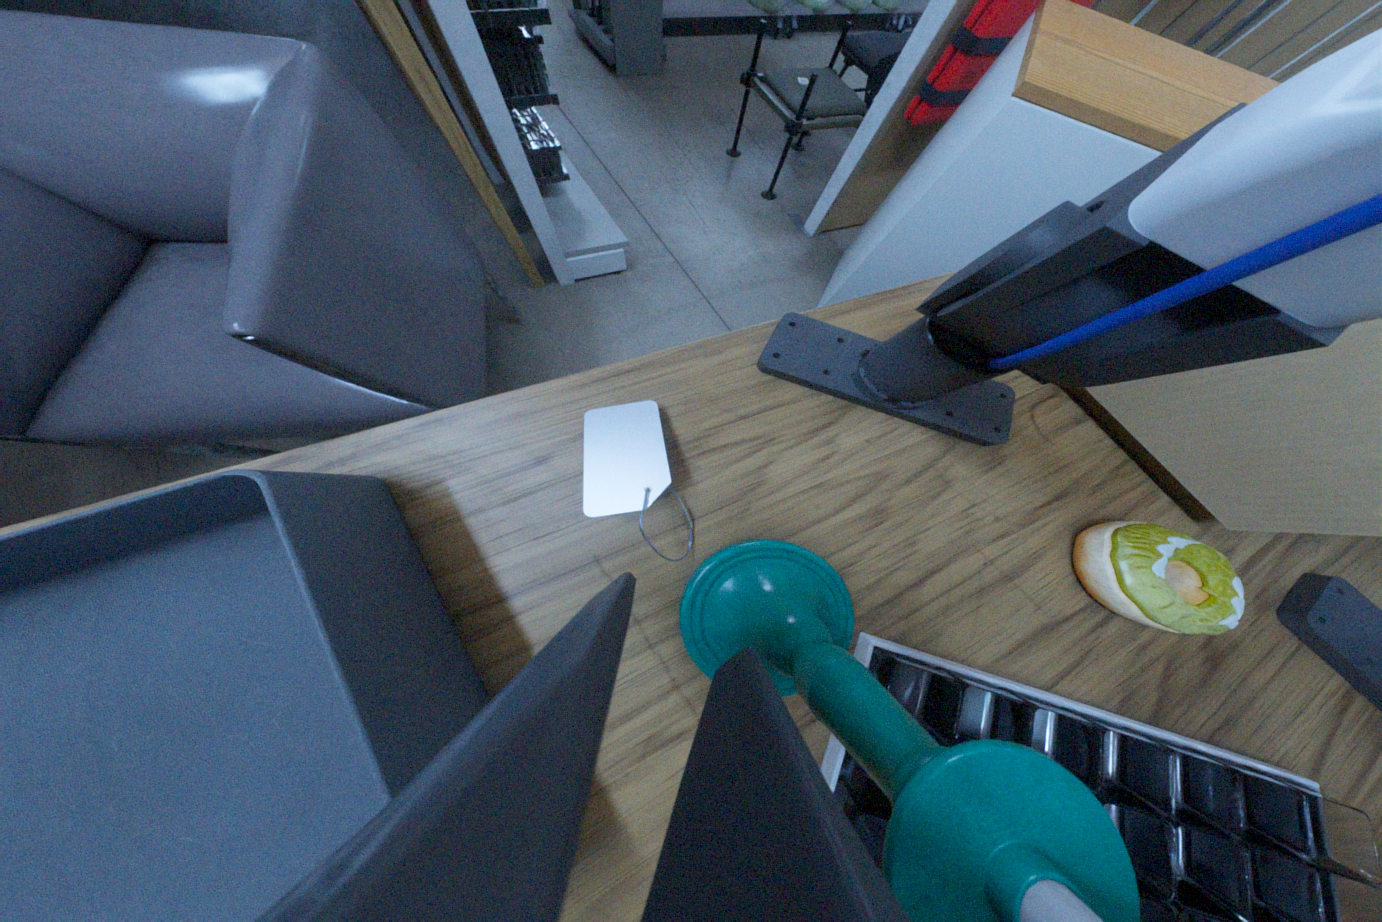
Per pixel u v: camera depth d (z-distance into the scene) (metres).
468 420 0.177
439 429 0.173
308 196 0.374
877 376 0.192
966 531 0.196
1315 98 0.055
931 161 0.855
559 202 1.132
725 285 1.303
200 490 0.110
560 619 0.153
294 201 0.359
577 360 1.107
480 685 0.136
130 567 0.135
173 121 0.430
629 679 0.149
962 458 0.212
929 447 0.212
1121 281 0.086
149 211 0.504
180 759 0.120
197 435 0.555
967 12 0.793
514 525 0.163
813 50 2.005
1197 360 0.086
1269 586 0.213
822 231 1.485
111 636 0.128
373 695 0.099
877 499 0.195
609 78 1.634
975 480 0.208
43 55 0.384
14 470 0.801
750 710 0.056
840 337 0.218
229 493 0.120
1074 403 0.242
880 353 0.188
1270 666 0.195
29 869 0.107
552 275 1.204
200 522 0.133
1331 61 0.060
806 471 0.194
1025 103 0.570
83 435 0.506
